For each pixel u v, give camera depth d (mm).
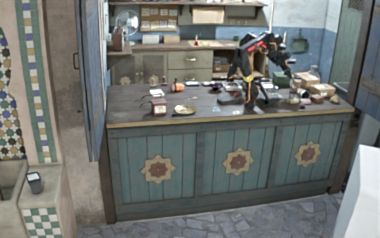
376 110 2256
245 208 2701
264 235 2422
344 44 4237
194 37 4263
